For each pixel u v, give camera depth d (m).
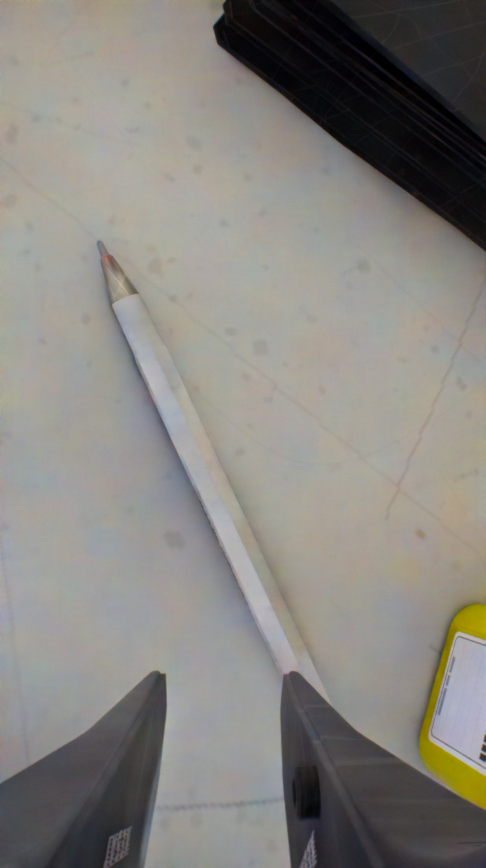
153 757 0.114
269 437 0.178
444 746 0.167
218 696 0.163
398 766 0.082
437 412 0.196
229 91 0.190
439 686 0.179
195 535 0.168
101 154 0.175
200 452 0.163
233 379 0.177
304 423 0.182
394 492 0.187
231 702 0.164
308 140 0.196
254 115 0.192
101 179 0.174
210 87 0.189
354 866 0.068
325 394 0.185
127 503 0.164
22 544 0.155
